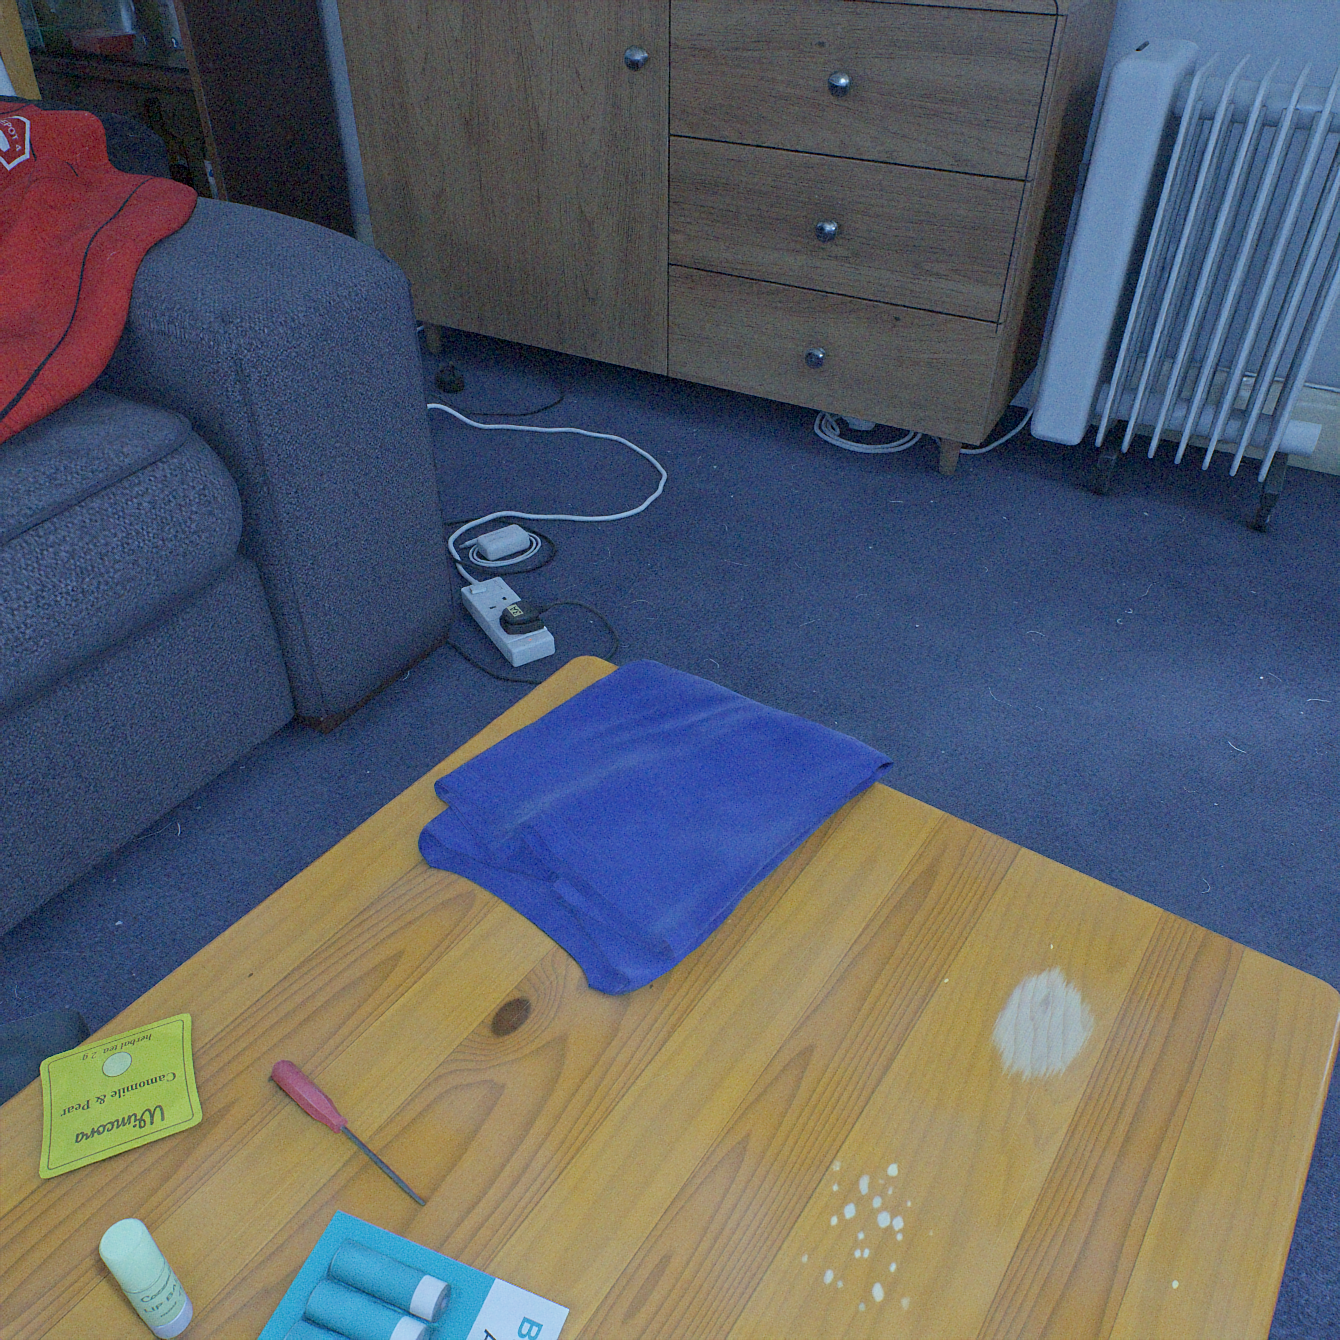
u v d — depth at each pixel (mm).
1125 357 1668
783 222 1674
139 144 1297
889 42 1468
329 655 1230
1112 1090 519
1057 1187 482
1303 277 1472
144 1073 518
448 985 564
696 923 574
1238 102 1480
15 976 1032
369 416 1157
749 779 670
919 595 1548
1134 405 1668
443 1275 451
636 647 1447
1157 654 1441
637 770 667
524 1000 557
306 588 1168
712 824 640
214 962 575
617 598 1538
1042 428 1760
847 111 1542
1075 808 1215
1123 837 1180
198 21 2066
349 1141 498
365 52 1867
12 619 869
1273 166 1421
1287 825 1196
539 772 675
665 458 1876
